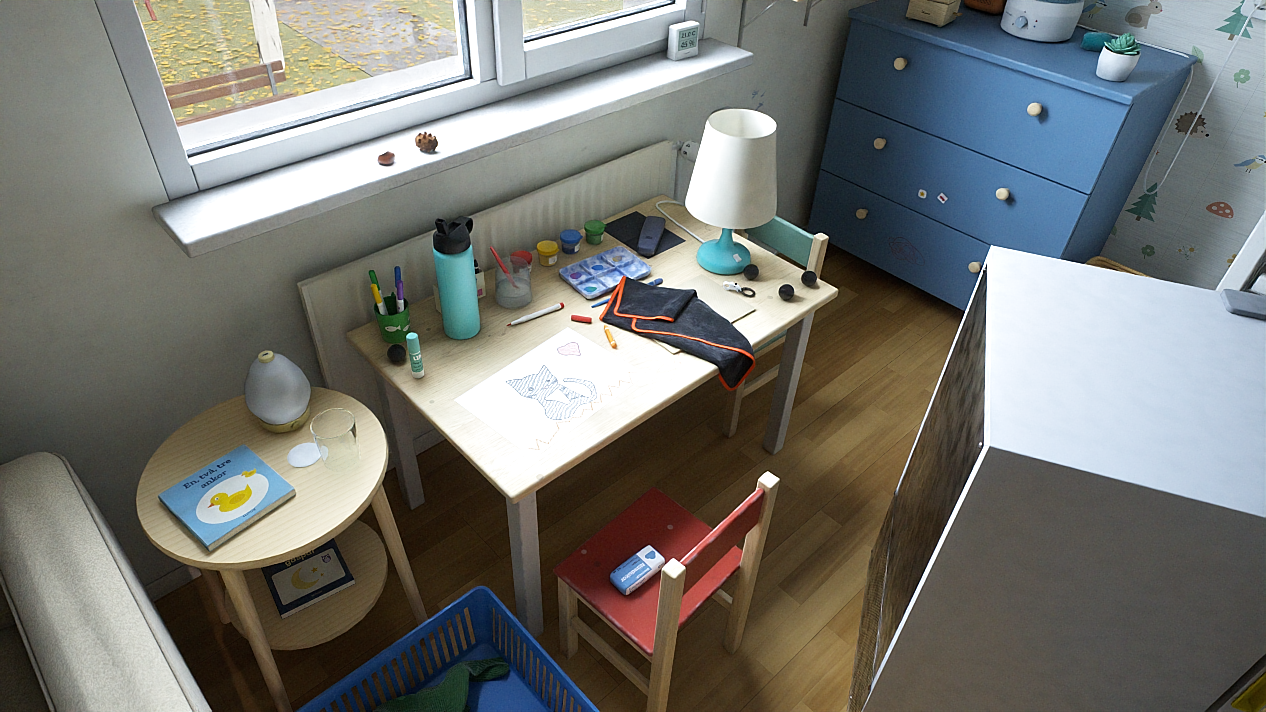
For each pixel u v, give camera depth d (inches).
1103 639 42.52
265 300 60.49
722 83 85.15
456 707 58.97
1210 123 84.52
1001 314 45.52
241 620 51.30
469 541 72.75
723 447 82.87
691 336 63.47
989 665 46.96
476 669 62.36
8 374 50.57
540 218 73.15
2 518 44.48
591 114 66.29
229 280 57.69
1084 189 80.30
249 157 54.27
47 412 53.42
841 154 99.92
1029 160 83.12
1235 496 35.64
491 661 63.55
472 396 57.81
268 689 61.57
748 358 63.46
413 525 73.88
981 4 90.31
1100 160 78.07
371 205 62.76
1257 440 38.43
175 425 60.49
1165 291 47.93
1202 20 81.36
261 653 53.47
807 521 75.90
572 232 72.24
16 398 51.62
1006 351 42.96
